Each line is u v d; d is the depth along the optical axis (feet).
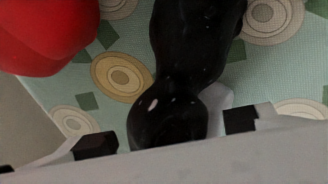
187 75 0.564
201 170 0.193
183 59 0.576
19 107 1.356
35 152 1.423
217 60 0.594
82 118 1.072
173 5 0.641
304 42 0.739
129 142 0.526
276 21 0.724
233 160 0.196
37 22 0.602
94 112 1.041
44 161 0.348
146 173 0.204
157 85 0.538
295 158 0.184
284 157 0.187
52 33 0.618
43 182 0.222
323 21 0.700
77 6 0.643
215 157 0.204
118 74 0.923
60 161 0.354
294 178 0.167
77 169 0.230
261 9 0.716
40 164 0.340
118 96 0.975
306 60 0.764
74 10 0.633
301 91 0.818
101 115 1.042
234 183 0.174
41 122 1.457
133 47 0.855
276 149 0.198
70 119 1.089
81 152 0.365
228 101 0.842
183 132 0.485
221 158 0.202
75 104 1.039
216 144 0.220
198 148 0.221
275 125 0.314
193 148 0.222
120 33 0.839
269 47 0.766
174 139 0.484
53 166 0.250
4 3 0.580
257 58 0.791
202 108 0.518
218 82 0.844
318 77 0.783
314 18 0.701
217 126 0.786
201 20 0.615
